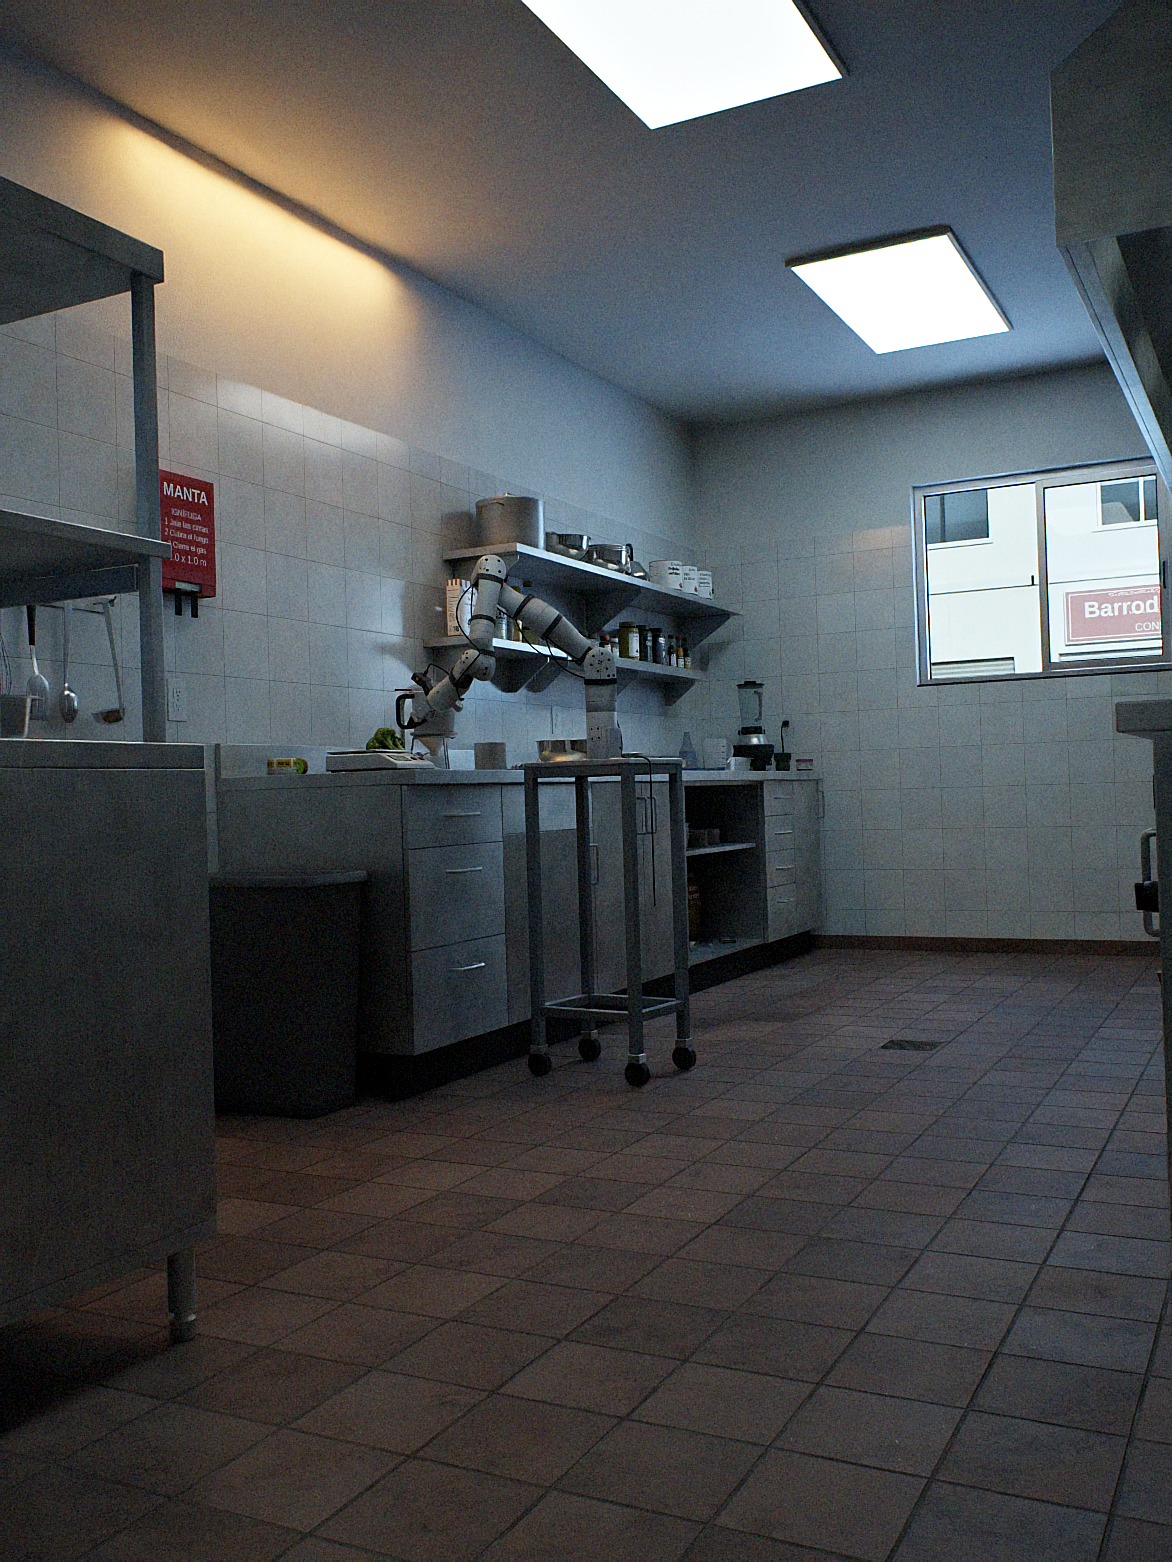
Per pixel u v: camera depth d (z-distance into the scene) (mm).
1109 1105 3469
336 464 4614
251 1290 2334
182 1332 2117
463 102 3852
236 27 3447
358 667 4684
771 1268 2364
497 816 4158
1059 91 3016
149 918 2050
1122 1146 3079
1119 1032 4464
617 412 6568
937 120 4041
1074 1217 2589
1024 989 5453
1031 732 6595
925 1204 2697
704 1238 2533
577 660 4078
